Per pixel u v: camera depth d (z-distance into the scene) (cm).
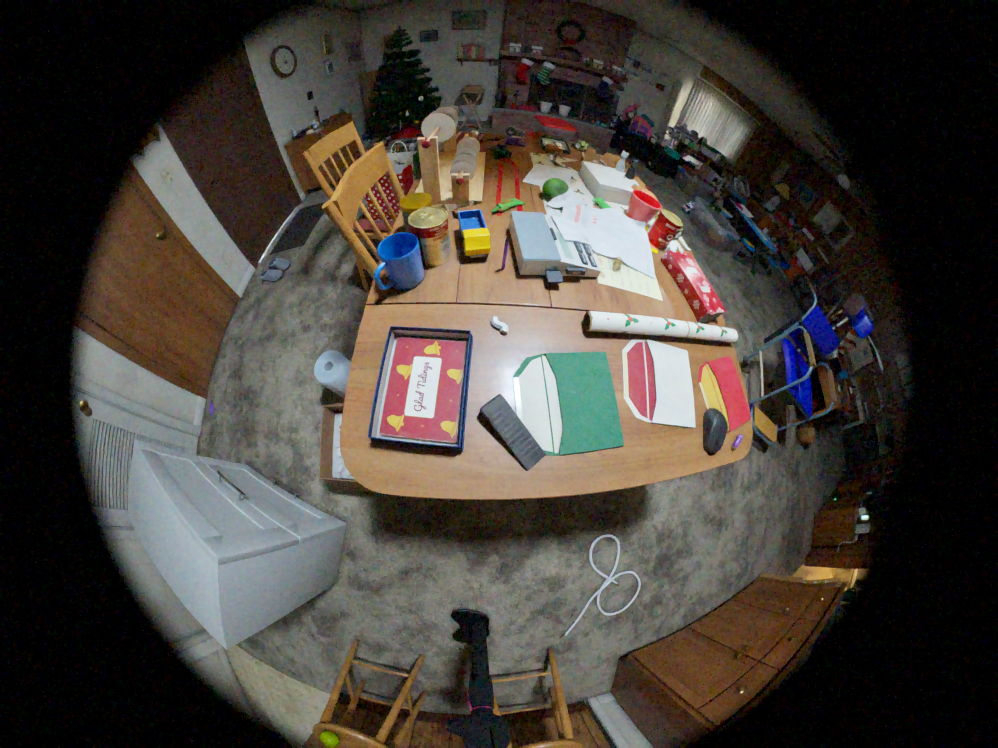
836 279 131.1
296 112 106.2
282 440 104.1
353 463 37.5
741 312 167.5
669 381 46.6
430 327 47.3
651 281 57.4
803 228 165.6
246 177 95.9
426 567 91.2
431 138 42.7
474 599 86.8
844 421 138.2
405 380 42.1
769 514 100.3
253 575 33.6
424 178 53.7
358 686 48.4
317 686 44.2
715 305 51.8
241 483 70.7
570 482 39.2
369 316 47.4
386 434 38.7
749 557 89.0
